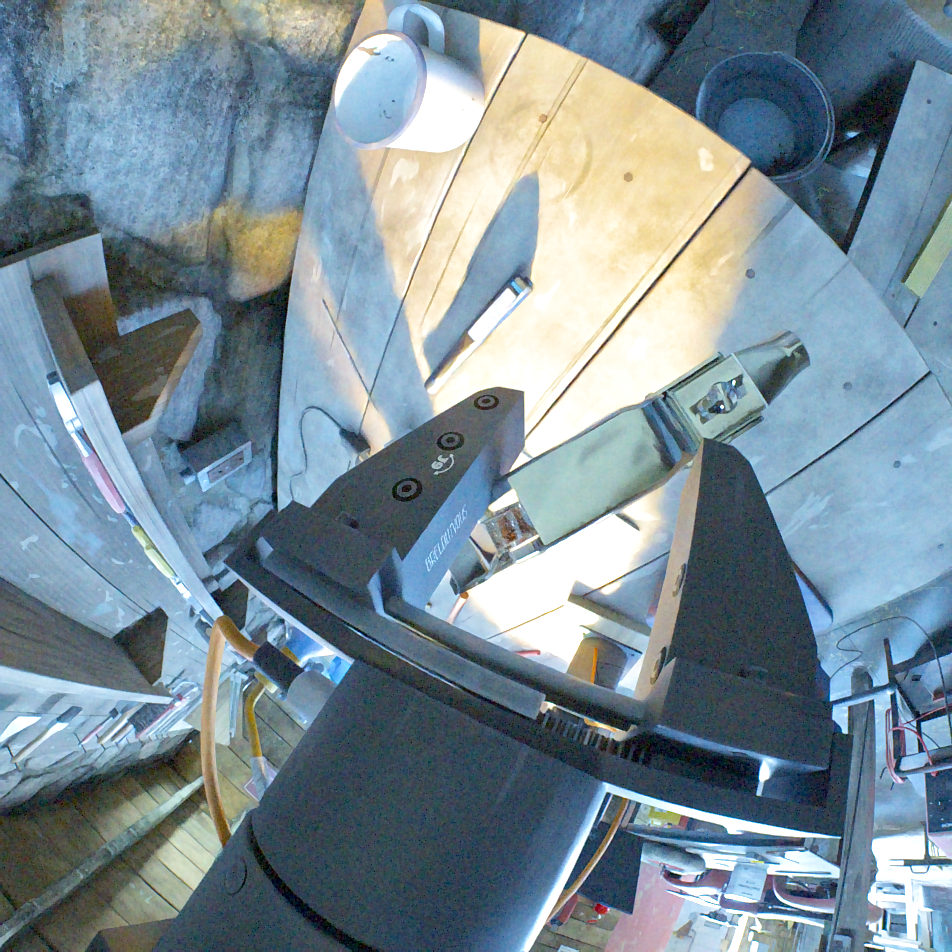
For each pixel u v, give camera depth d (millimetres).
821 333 195
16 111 86
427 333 376
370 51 176
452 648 77
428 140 224
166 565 374
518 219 268
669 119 175
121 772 1106
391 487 102
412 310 370
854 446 213
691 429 120
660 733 54
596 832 933
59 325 160
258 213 333
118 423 232
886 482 206
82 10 74
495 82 209
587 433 116
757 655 62
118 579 477
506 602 560
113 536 419
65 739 509
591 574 432
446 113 204
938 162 205
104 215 203
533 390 347
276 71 227
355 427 529
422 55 158
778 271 193
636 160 202
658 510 340
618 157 206
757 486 91
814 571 275
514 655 73
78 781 724
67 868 443
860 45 246
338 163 313
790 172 517
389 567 81
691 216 205
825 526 253
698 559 79
